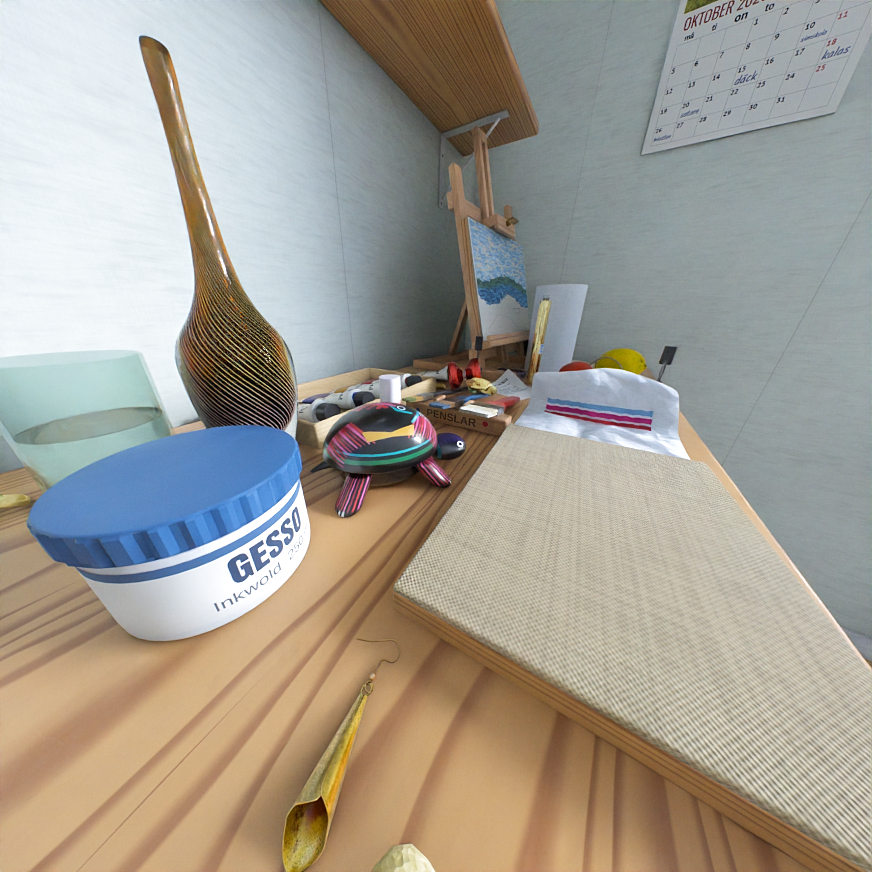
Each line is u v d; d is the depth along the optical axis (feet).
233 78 1.071
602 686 0.313
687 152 2.007
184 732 0.314
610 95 2.113
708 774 0.258
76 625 0.417
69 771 0.286
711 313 2.218
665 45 1.901
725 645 0.354
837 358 1.959
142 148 0.919
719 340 2.246
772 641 0.359
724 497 0.643
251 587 0.422
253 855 0.244
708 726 0.284
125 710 0.330
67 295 0.859
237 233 1.195
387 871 0.192
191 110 0.995
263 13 1.103
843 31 1.554
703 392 2.407
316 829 0.256
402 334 2.341
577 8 2.055
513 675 0.352
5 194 0.739
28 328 0.814
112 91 0.844
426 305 2.548
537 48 2.238
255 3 1.076
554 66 2.221
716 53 1.796
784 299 1.997
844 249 1.796
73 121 0.800
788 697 0.307
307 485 0.758
